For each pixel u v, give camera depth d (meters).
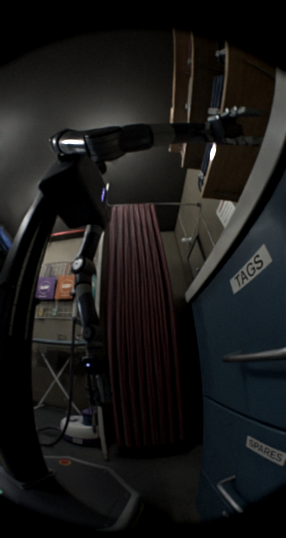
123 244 1.183
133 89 0.680
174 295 2.047
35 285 0.457
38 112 0.702
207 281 0.294
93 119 0.953
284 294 0.106
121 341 0.851
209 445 0.189
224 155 0.415
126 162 1.466
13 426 0.190
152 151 1.349
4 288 0.332
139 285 1.005
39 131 0.914
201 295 0.330
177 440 0.704
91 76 0.483
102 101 0.779
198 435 0.711
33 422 0.260
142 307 0.947
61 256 2.395
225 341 0.223
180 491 0.187
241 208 0.152
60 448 0.541
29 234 0.446
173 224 2.417
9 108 0.486
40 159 1.228
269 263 0.127
